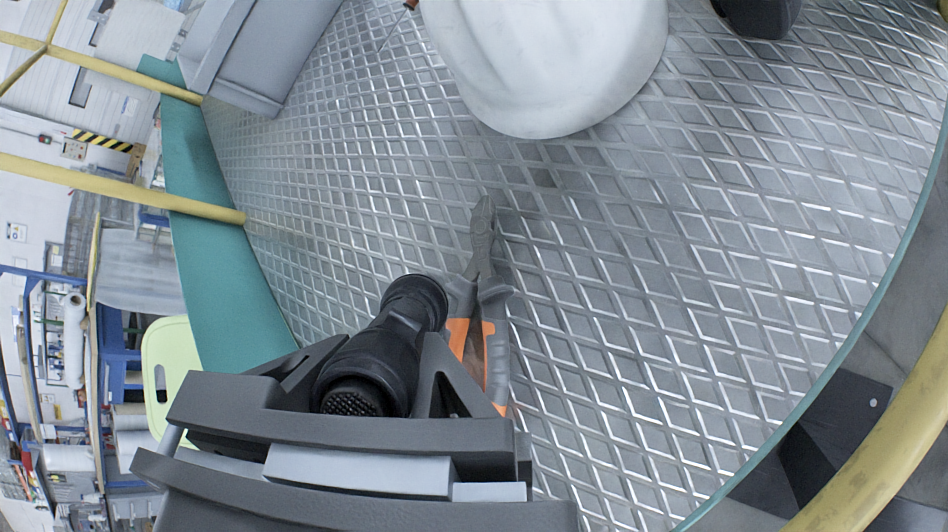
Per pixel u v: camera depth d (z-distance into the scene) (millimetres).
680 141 269
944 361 57
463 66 282
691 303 252
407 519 59
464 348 345
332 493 63
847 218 196
